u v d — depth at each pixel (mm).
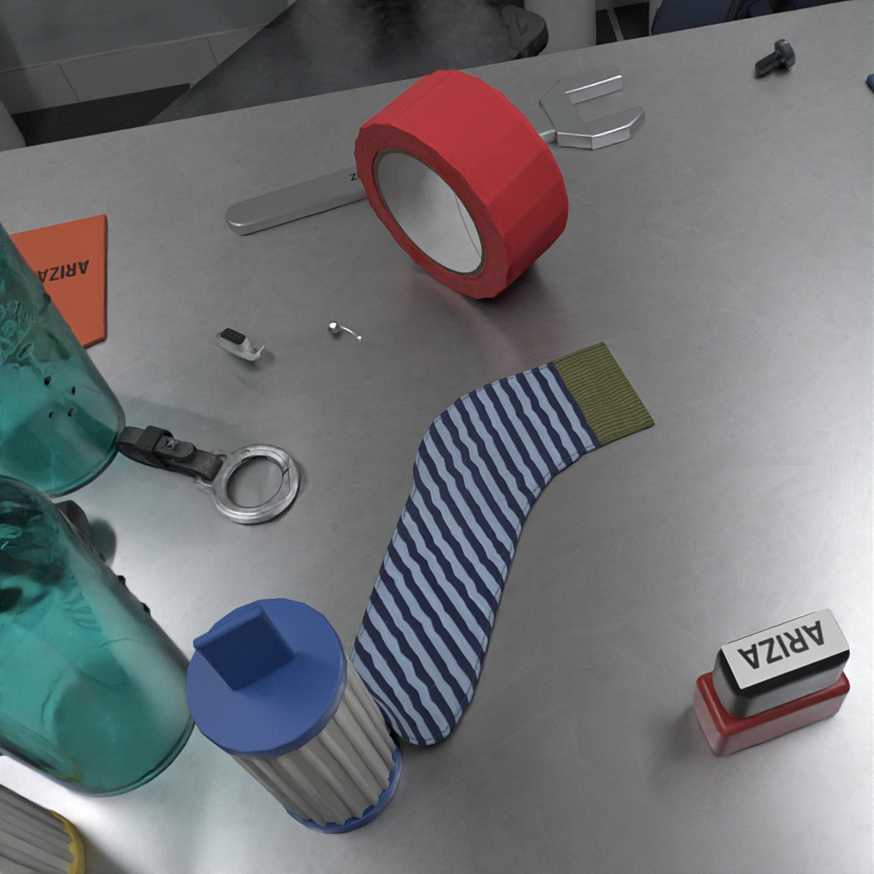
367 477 541
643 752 453
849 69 684
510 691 473
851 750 446
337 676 358
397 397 568
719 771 446
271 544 524
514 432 546
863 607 481
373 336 593
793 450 530
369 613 497
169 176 680
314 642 366
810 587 488
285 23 1677
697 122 668
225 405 574
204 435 564
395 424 558
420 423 557
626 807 441
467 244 602
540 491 526
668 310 586
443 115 521
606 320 585
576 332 582
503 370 572
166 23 2058
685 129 665
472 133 518
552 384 561
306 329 599
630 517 516
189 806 456
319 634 367
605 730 460
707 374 560
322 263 627
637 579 498
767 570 495
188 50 2106
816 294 583
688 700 464
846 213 615
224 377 585
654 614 487
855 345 562
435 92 533
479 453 541
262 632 338
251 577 515
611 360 567
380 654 485
